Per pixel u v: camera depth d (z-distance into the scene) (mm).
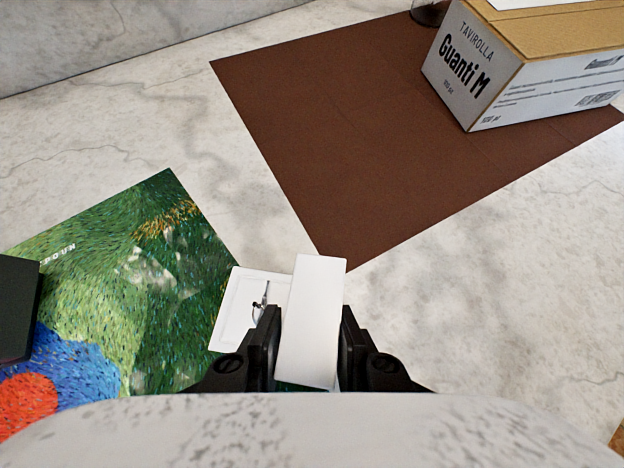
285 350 92
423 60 305
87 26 241
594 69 214
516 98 221
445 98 266
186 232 191
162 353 155
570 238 204
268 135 239
